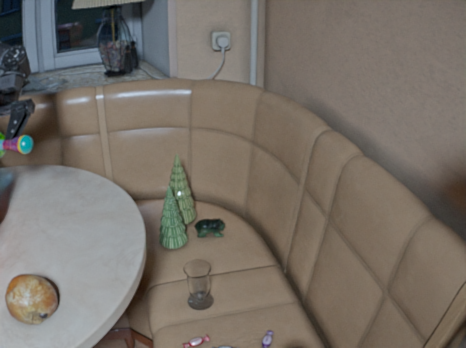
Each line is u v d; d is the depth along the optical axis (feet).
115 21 4.692
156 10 4.926
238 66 5.077
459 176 2.089
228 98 4.348
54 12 5.211
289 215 3.718
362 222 2.561
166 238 3.925
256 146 4.244
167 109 4.552
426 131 2.349
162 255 3.893
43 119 4.253
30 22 5.106
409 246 2.123
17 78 2.208
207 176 4.780
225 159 4.596
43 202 2.979
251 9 4.645
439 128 2.220
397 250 2.229
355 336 2.608
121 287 2.204
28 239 2.547
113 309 2.054
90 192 3.130
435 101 2.217
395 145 2.704
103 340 4.164
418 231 2.091
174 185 4.157
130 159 4.700
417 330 1.996
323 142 3.123
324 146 3.093
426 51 2.207
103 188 3.189
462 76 1.934
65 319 1.945
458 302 1.690
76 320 1.948
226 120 4.441
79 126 4.403
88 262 2.382
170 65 4.836
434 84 2.197
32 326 1.859
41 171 3.442
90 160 4.574
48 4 5.070
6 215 2.791
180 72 4.918
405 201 2.267
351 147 2.907
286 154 3.719
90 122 4.423
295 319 3.192
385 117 2.778
